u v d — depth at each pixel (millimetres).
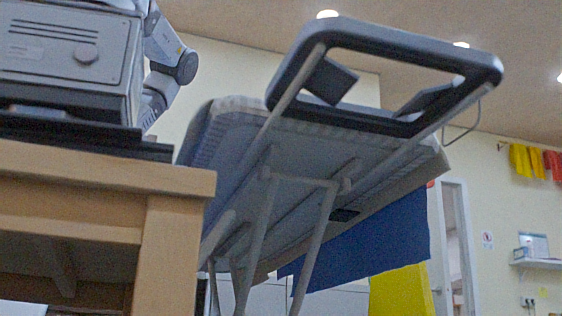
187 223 712
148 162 715
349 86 729
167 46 1198
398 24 3409
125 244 695
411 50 695
